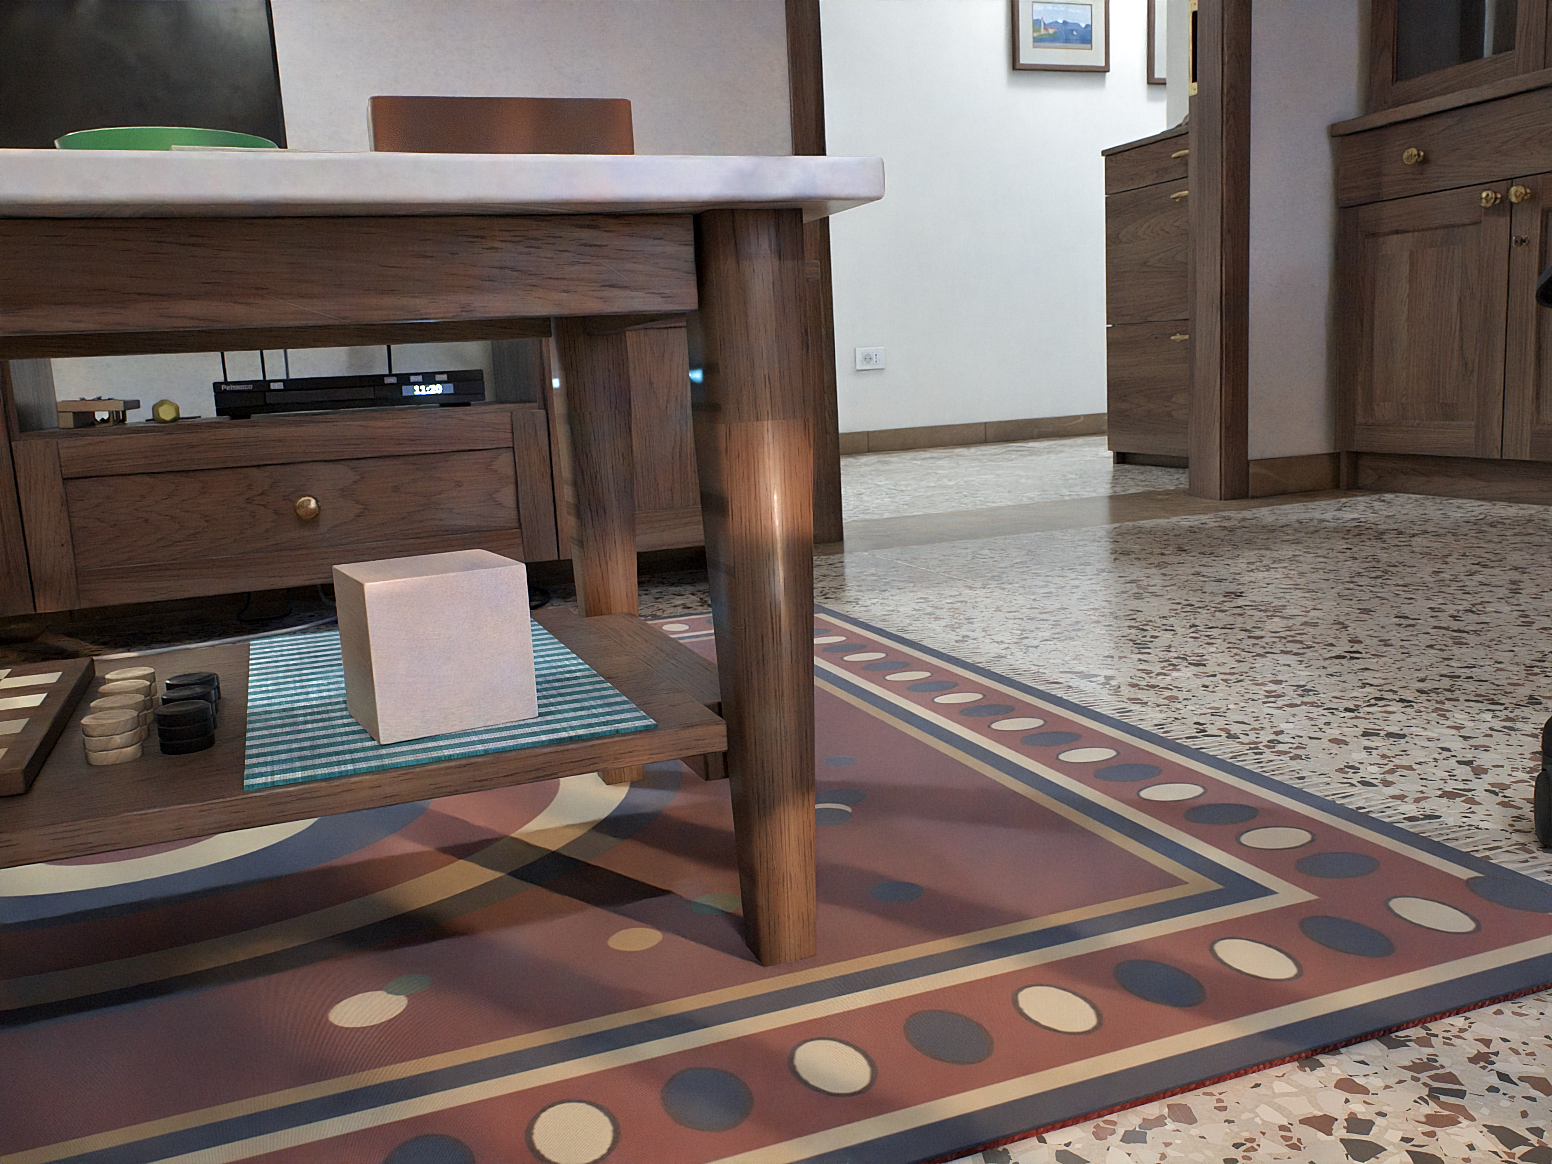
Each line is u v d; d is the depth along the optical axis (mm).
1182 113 3893
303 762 685
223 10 1879
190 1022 735
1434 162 2630
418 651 710
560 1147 596
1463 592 1757
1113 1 5115
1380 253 2779
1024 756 1131
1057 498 3115
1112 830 948
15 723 753
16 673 892
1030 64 4996
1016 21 4949
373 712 712
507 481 1901
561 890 892
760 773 741
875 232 4886
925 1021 690
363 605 700
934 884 868
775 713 738
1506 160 2483
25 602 1695
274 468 1787
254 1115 637
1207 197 2834
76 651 1867
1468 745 1116
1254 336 2875
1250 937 768
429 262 648
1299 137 2847
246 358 2158
